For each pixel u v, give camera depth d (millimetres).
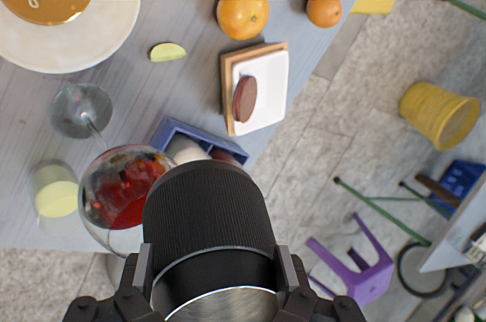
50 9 449
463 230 1574
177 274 241
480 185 1443
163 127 612
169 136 598
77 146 572
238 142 725
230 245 246
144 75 567
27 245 617
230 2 534
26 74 489
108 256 1415
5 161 532
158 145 610
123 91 564
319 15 613
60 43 453
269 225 287
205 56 599
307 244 2096
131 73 555
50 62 440
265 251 256
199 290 228
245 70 620
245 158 707
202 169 291
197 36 576
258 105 671
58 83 514
